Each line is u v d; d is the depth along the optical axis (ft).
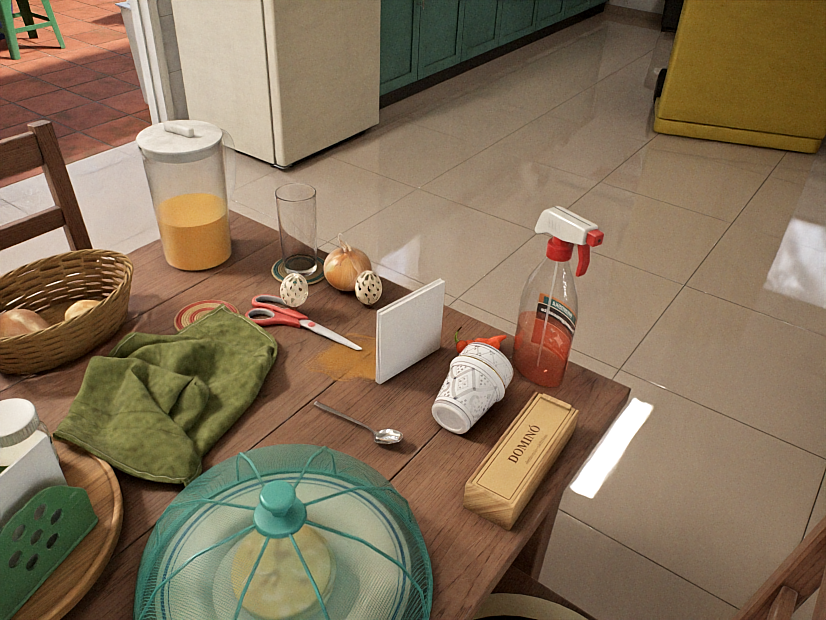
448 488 2.806
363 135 11.894
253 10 9.361
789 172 11.303
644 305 8.178
